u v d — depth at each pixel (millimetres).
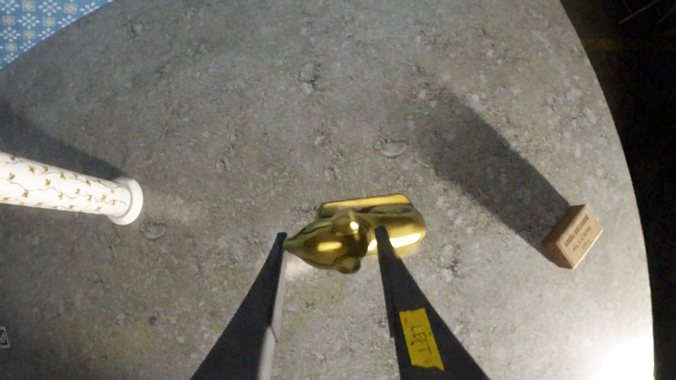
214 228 422
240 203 427
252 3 463
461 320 412
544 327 410
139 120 439
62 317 401
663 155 1301
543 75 456
